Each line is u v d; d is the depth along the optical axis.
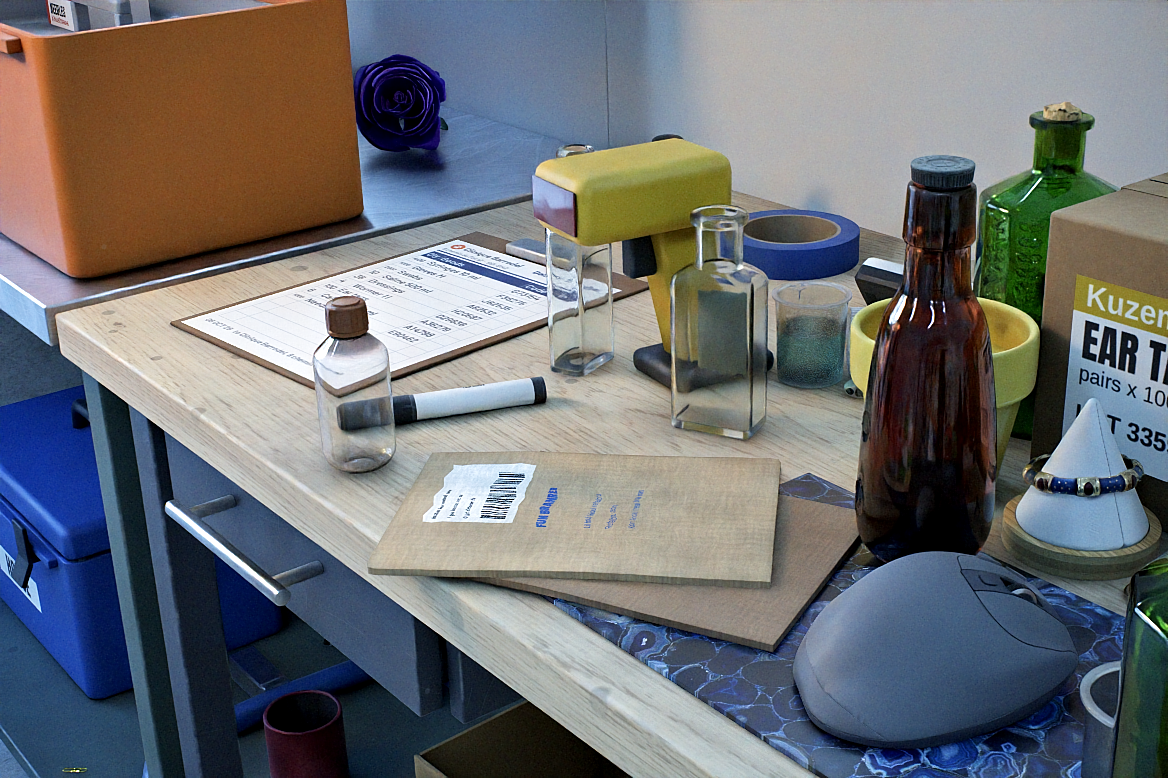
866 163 1.360
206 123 1.326
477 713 0.986
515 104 1.757
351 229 1.417
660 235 1.011
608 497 0.891
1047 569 0.814
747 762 0.675
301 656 2.116
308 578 1.039
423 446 0.983
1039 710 0.699
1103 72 1.150
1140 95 1.131
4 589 2.244
